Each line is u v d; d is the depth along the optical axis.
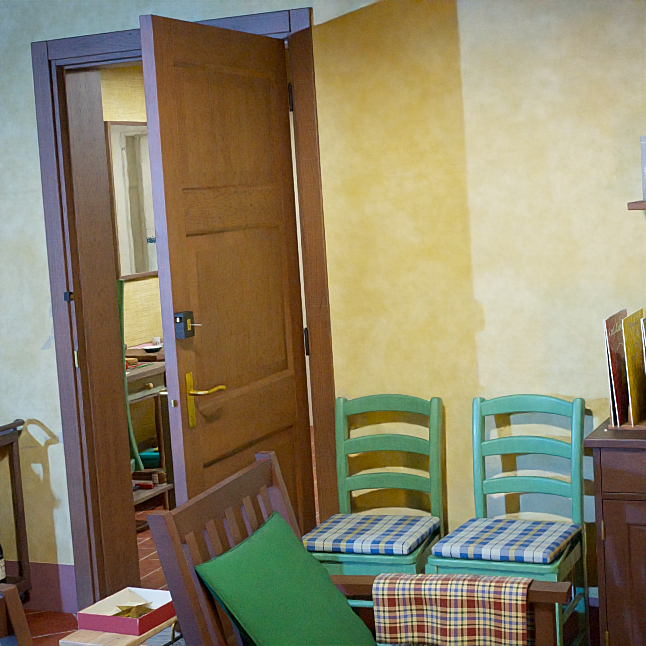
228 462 4.169
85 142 5.191
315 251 4.668
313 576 3.238
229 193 4.197
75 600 5.267
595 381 4.349
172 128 3.858
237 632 3.063
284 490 3.477
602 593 3.949
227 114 4.205
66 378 5.140
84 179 5.181
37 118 5.056
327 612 3.155
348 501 4.602
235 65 4.258
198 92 4.024
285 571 3.150
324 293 4.673
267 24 4.640
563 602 3.236
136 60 4.925
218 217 4.122
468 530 4.239
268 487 3.435
